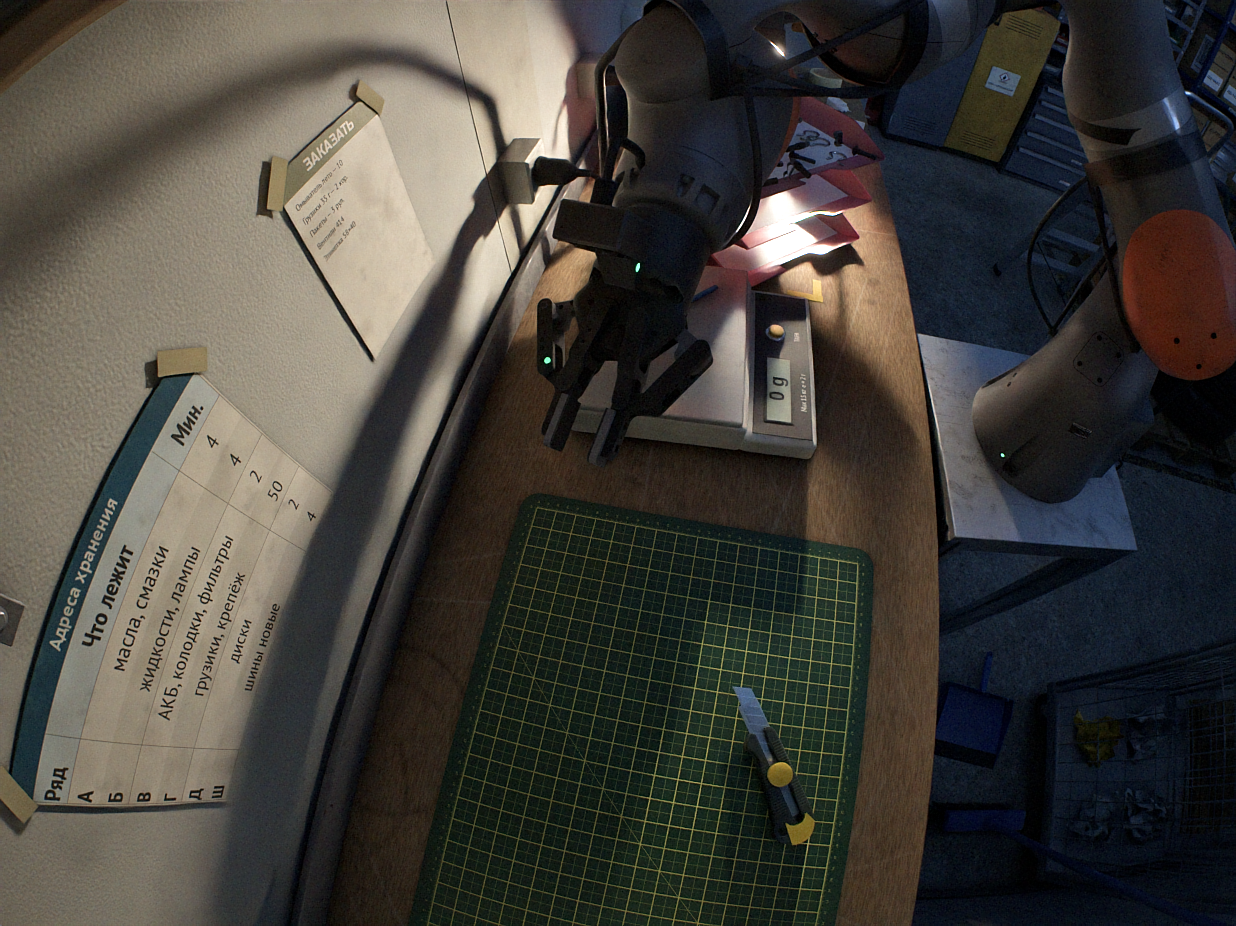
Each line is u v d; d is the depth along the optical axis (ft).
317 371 1.300
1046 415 1.929
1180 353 1.178
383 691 1.769
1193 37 4.466
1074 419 1.812
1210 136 5.544
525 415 2.328
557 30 2.247
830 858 1.461
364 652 1.650
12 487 0.501
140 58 0.510
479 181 1.959
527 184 2.142
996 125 7.961
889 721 1.684
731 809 1.564
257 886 1.103
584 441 2.257
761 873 1.453
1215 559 4.702
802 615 1.876
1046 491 2.100
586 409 2.054
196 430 0.912
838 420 2.288
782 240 2.870
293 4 0.784
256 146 0.872
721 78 0.916
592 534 2.047
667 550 2.010
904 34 0.889
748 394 2.140
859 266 2.793
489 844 1.513
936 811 3.820
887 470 2.165
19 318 0.468
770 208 2.586
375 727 1.704
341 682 1.603
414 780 1.619
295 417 1.245
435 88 1.458
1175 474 5.336
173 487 0.866
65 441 0.603
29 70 0.309
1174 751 3.296
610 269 1.013
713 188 1.021
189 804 0.896
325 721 1.512
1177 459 5.375
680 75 0.909
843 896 1.401
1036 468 2.064
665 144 1.001
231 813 1.043
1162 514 5.068
